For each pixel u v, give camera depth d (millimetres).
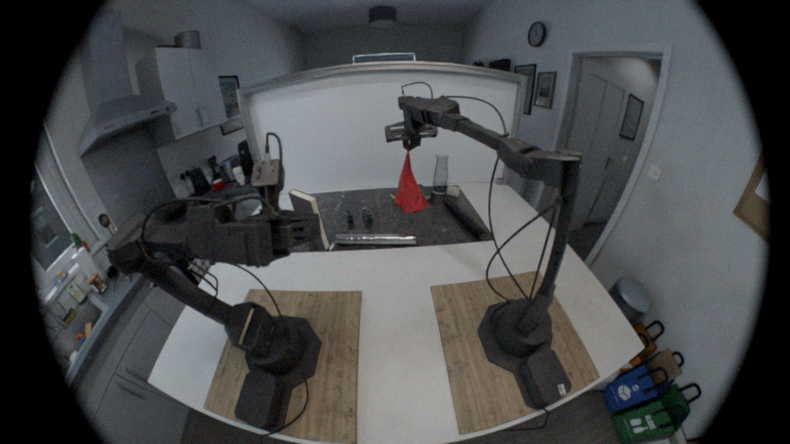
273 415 250
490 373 355
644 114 1281
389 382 365
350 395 329
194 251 166
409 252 712
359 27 3125
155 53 475
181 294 229
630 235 861
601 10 569
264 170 252
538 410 260
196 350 348
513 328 366
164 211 942
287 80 743
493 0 1783
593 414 598
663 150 550
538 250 688
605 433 463
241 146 1265
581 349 348
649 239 707
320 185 1135
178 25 641
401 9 2437
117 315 322
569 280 553
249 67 1815
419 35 3290
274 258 224
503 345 384
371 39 3313
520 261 649
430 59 3624
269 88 777
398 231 809
